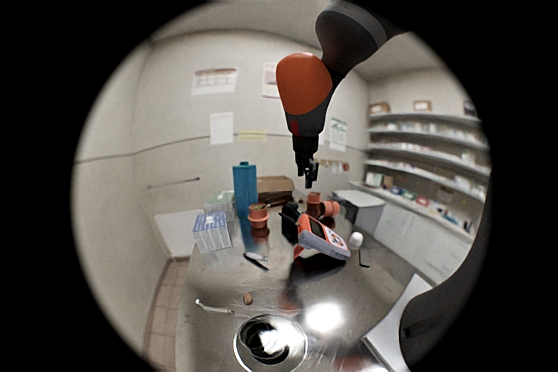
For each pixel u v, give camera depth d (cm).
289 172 124.7
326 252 29.3
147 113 45.6
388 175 138.2
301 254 37.2
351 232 47.8
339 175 152.8
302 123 22.9
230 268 30.0
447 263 31.9
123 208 43.6
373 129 130.1
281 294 23.7
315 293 23.6
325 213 56.0
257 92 82.1
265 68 72.2
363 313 15.8
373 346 7.2
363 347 8.2
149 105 43.0
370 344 8.1
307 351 10.3
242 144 97.6
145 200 72.6
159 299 52.6
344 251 30.2
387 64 53.5
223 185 104.4
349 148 143.4
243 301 21.0
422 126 66.9
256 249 38.9
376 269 27.2
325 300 21.4
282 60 13.4
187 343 7.4
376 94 110.4
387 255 31.5
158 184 76.0
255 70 70.5
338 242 32.7
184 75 46.7
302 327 15.6
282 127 104.4
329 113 114.5
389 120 110.8
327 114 114.2
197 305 16.8
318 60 11.9
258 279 27.6
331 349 9.9
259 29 40.7
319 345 11.3
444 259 36.6
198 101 66.1
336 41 7.3
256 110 89.5
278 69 15.0
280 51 65.2
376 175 148.2
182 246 99.8
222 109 78.3
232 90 73.4
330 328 14.5
